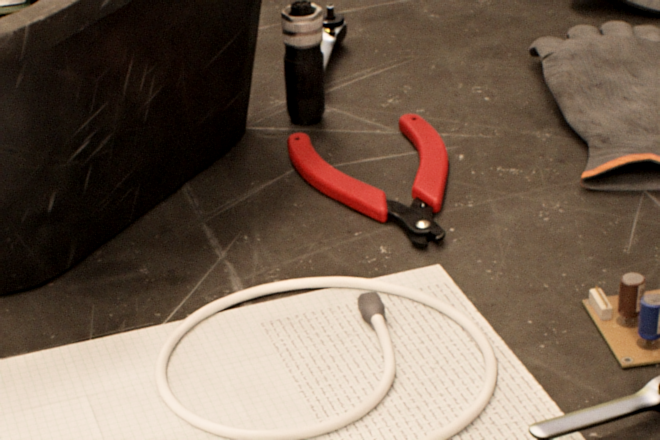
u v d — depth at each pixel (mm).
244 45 980
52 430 779
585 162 972
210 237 930
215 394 794
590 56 1026
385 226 924
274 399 786
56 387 810
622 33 1057
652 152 934
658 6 1138
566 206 927
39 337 852
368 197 934
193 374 810
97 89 857
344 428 761
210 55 948
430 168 959
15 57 763
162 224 948
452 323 831
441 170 956
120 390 803
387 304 852
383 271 882
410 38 1156
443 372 794
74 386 810
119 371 818
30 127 820
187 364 818
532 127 1018
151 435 769
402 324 834
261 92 1097
